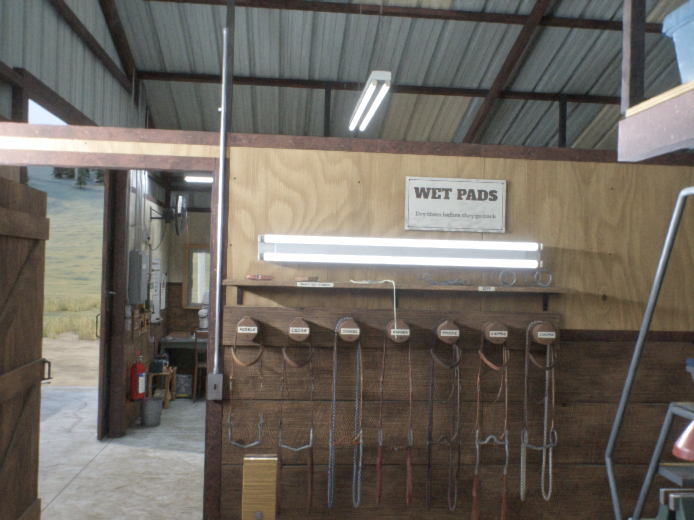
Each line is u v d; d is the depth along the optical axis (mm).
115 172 6896
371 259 2899
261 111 7743
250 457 1661
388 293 3021
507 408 3073
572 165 3110
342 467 2994
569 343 3102
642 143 1620
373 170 3018
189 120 7920
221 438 2942
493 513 3061
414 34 6471
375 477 3009
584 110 7776
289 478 2971
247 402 2955
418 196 3024
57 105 4577
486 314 3041
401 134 8261
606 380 3118
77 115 5023
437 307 3043
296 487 2974
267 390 2965
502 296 3073
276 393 2969
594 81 7221
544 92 7419
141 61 6845
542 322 2957
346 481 2995
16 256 3515
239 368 2954
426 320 3014
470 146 3059
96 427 7036
